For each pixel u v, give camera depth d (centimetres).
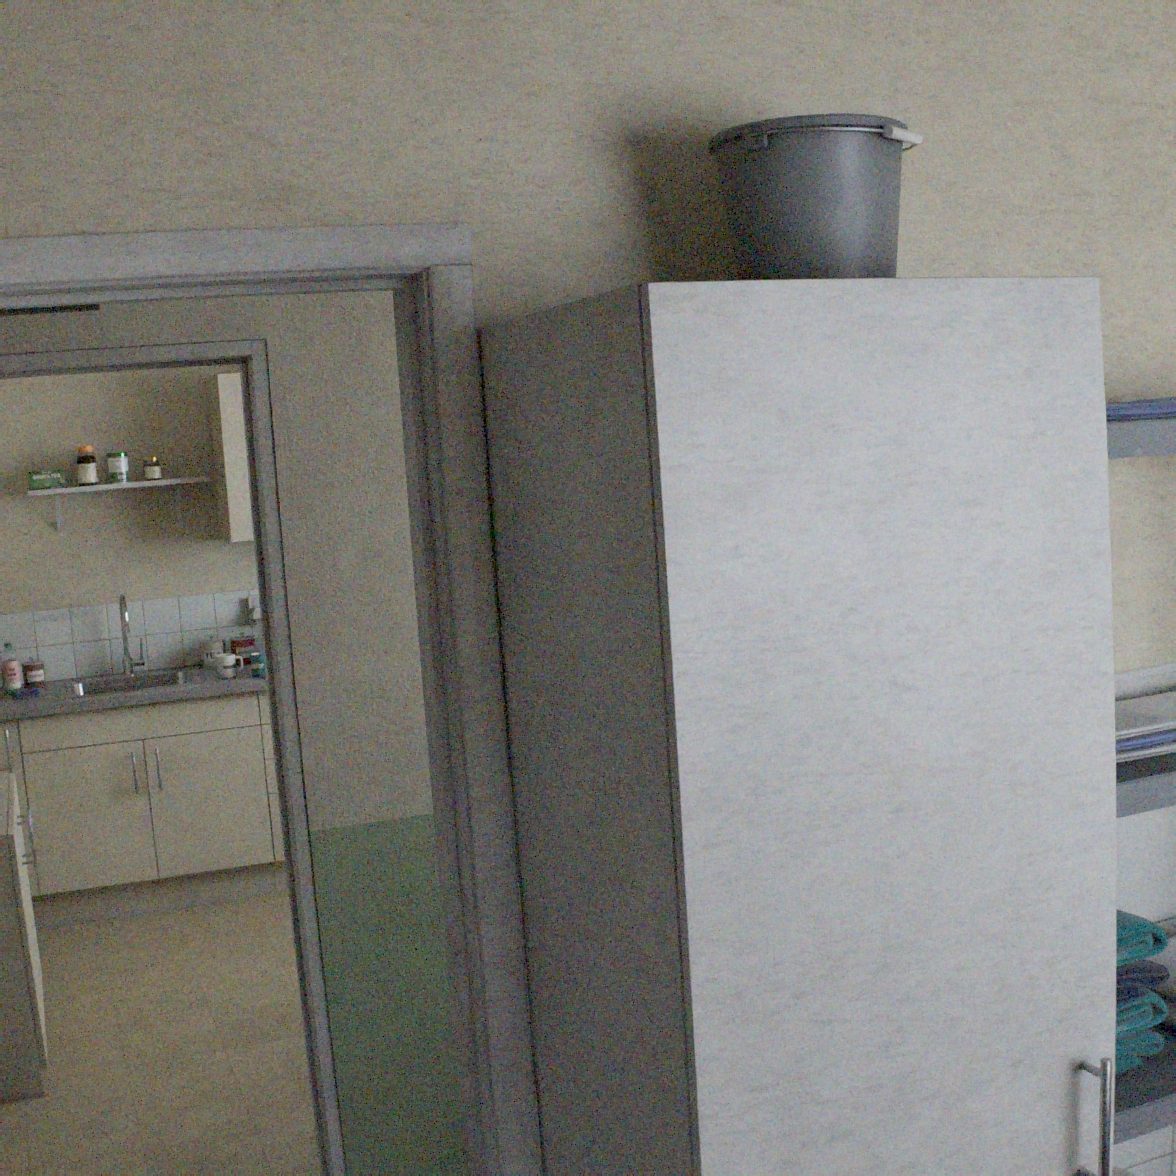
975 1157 150.2
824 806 140.0
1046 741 148.9
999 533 144.9
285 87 166.1
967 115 199.0
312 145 167.8
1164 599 217.6
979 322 142.3
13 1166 372.1
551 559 159.8
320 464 305.8
